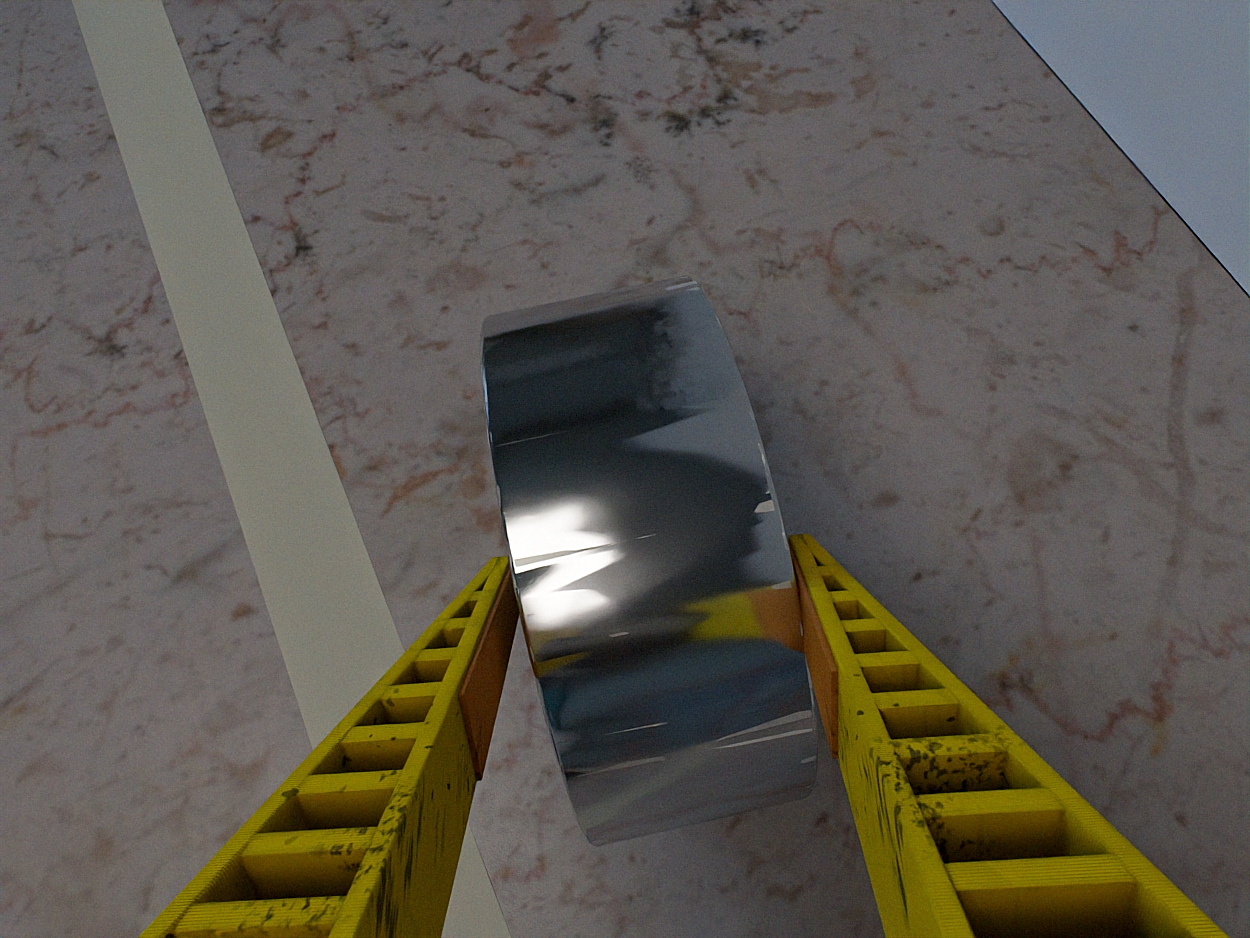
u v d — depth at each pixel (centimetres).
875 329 30.7
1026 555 27.7
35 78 36.2
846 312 31.0
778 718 15.6
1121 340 30.2
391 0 37.1
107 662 27.5
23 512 29.4
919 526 28.1
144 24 37.1
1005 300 30.9
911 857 8.7
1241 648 26.4
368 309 31.7
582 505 14.9
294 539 28.7
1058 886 8.2
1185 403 29.3
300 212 33.4
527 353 16.8
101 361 31.3
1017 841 9.3
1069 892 8.2
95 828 25.7
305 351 31.2
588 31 36.1
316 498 29.2
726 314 31.1
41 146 35.0
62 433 30.4
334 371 30.9
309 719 26.6
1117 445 28.9
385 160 34.1
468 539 28.5
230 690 27.0
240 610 27.9
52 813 25.9
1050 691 26.2
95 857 25.5
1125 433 29.0
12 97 35.9
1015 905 8.3
